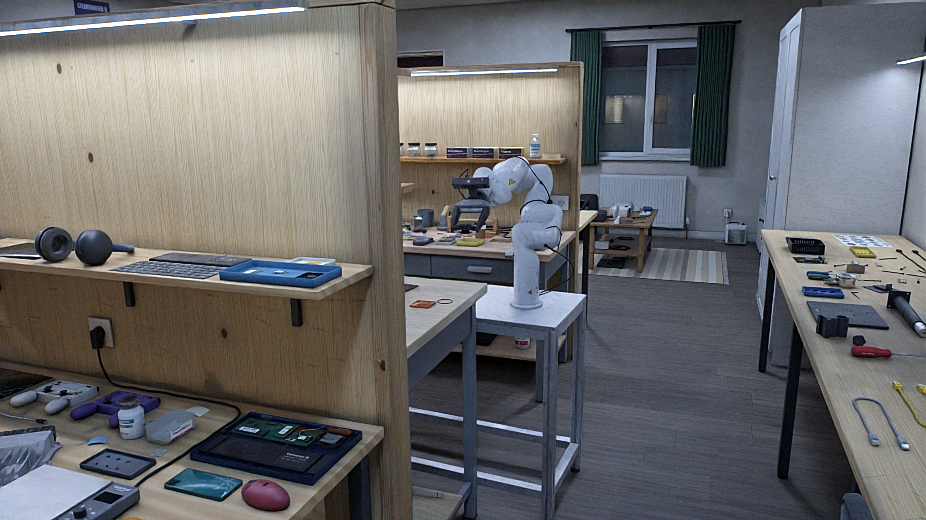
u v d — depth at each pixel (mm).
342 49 1462
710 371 3817
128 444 1543
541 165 2577
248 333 1731
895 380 1642
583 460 2871
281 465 1415
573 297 2589
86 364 1979
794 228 3696
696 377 3735
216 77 1594
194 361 1820
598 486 2671
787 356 3856
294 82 1522
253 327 1721
